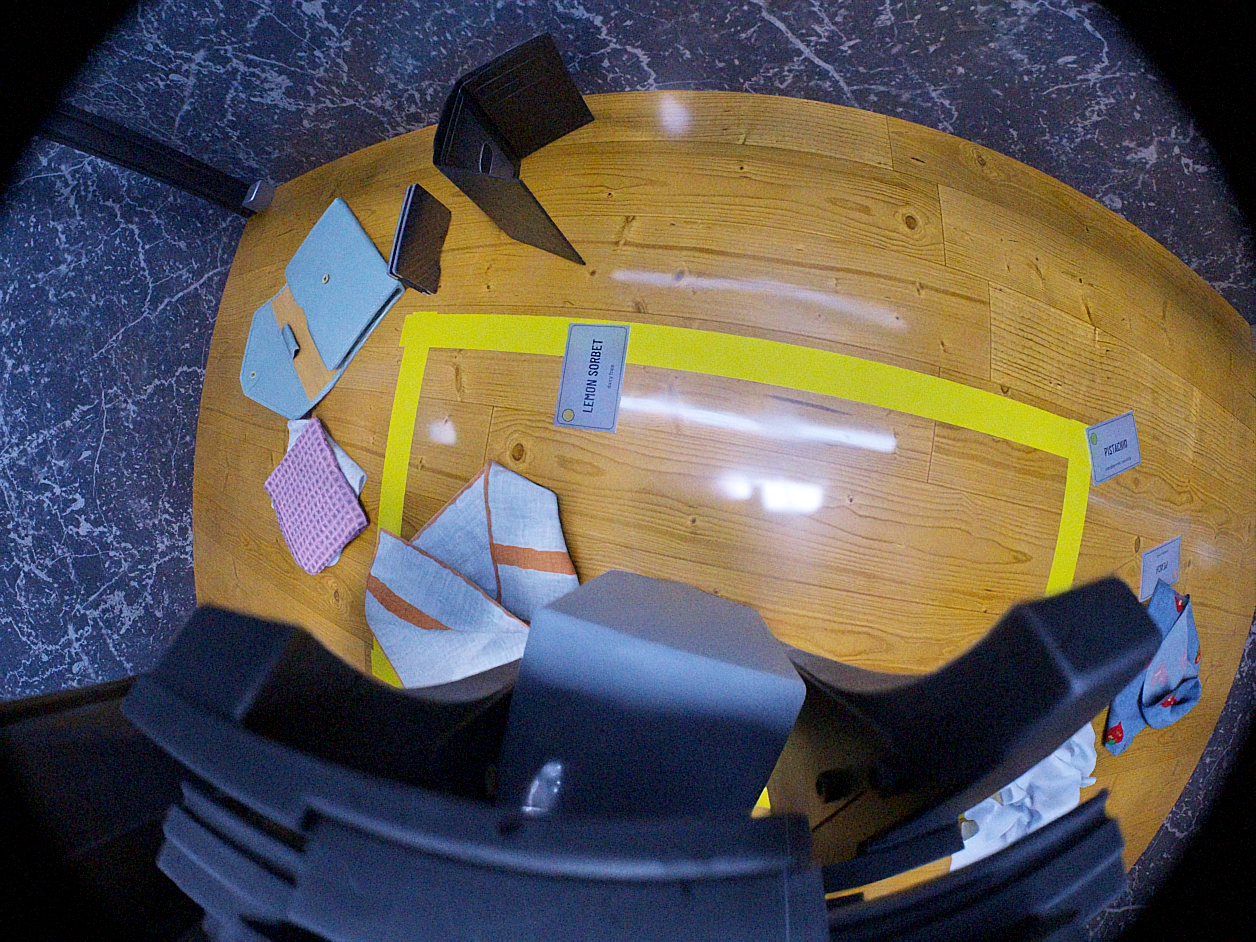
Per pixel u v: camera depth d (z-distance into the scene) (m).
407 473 0.337
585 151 0.295
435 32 0.205
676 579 0.281
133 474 0.358
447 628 0.304
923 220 0.229
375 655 0.353
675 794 0.057
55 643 0.202
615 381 0.288
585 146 0.295
